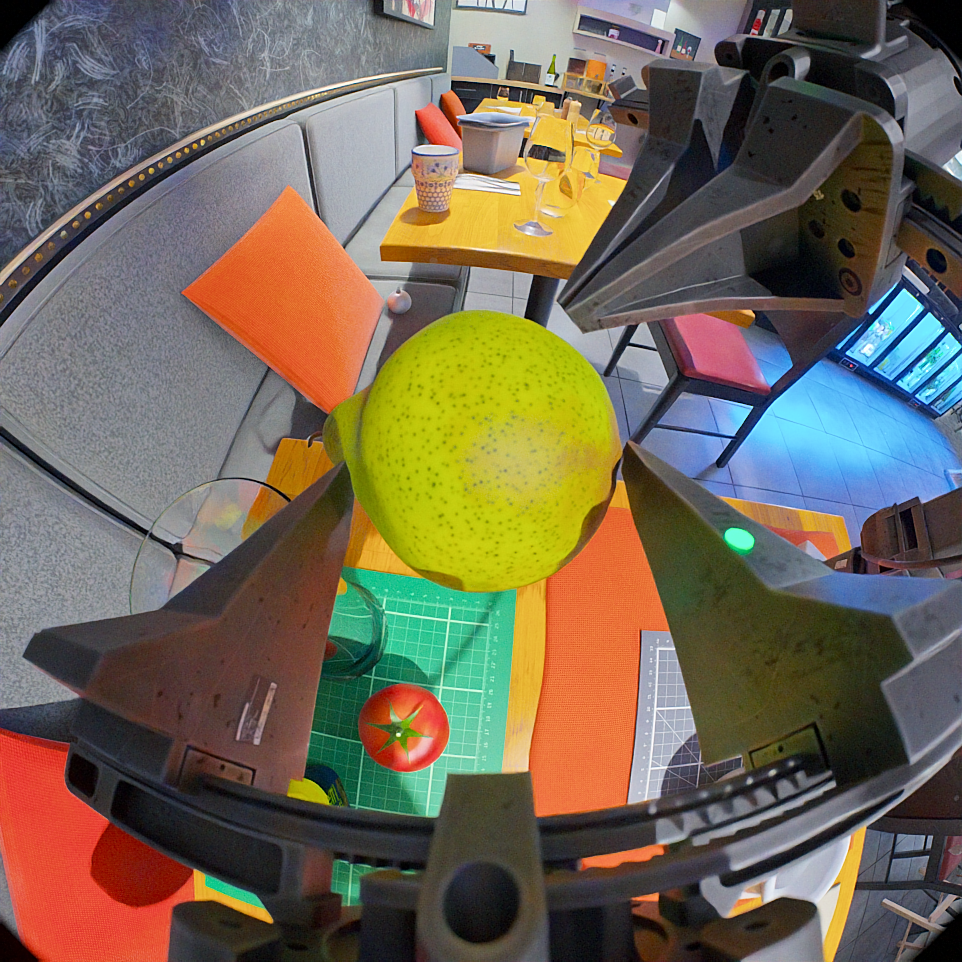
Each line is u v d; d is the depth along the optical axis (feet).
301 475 1.012
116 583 1.117
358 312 2.285
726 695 0.180
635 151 8.661
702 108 0.165
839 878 0.440
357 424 0.296
